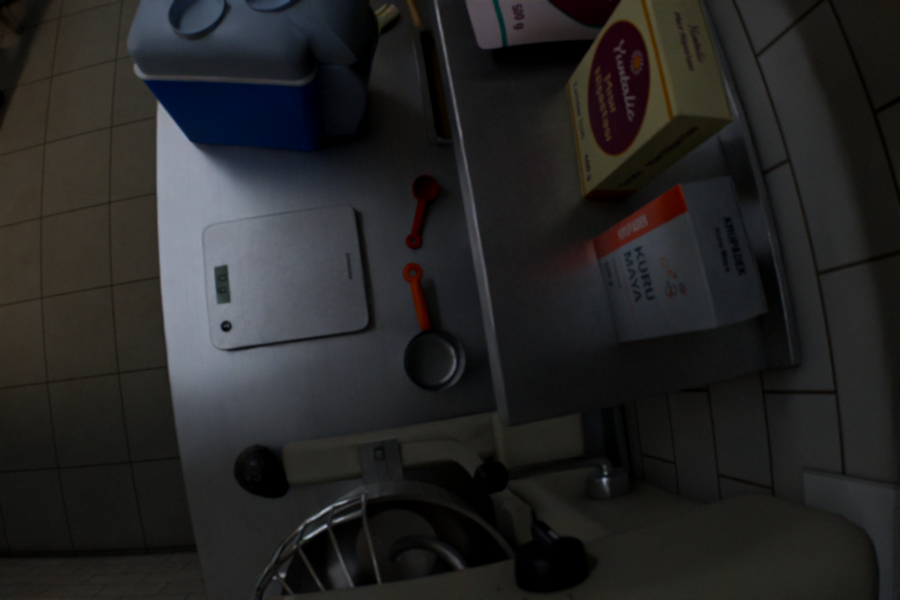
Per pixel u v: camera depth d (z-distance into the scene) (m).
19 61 1.686
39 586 1.201
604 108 0.377
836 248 0.358
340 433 0.809
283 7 0.563
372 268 0.846
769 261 0.426
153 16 0.549
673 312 0.335
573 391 0.419
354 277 0.819
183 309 0.802
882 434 0.324
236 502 0.775
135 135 1.712
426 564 0.727
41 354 1.578
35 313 1.591
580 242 0.435
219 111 0.716
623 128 0.351
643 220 0.348
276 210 0.839
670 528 0.327
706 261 0.294
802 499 0.418
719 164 0.463
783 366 0.422
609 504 0.504
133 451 1.584
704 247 0.295
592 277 0.432
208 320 0.805
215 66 0.597
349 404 0.816
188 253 0.814
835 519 0.269
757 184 0.427
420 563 0.726
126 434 1.587
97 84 1.716
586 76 0.404
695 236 0.296
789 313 0.414
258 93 0.662
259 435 0.793
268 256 0.807
